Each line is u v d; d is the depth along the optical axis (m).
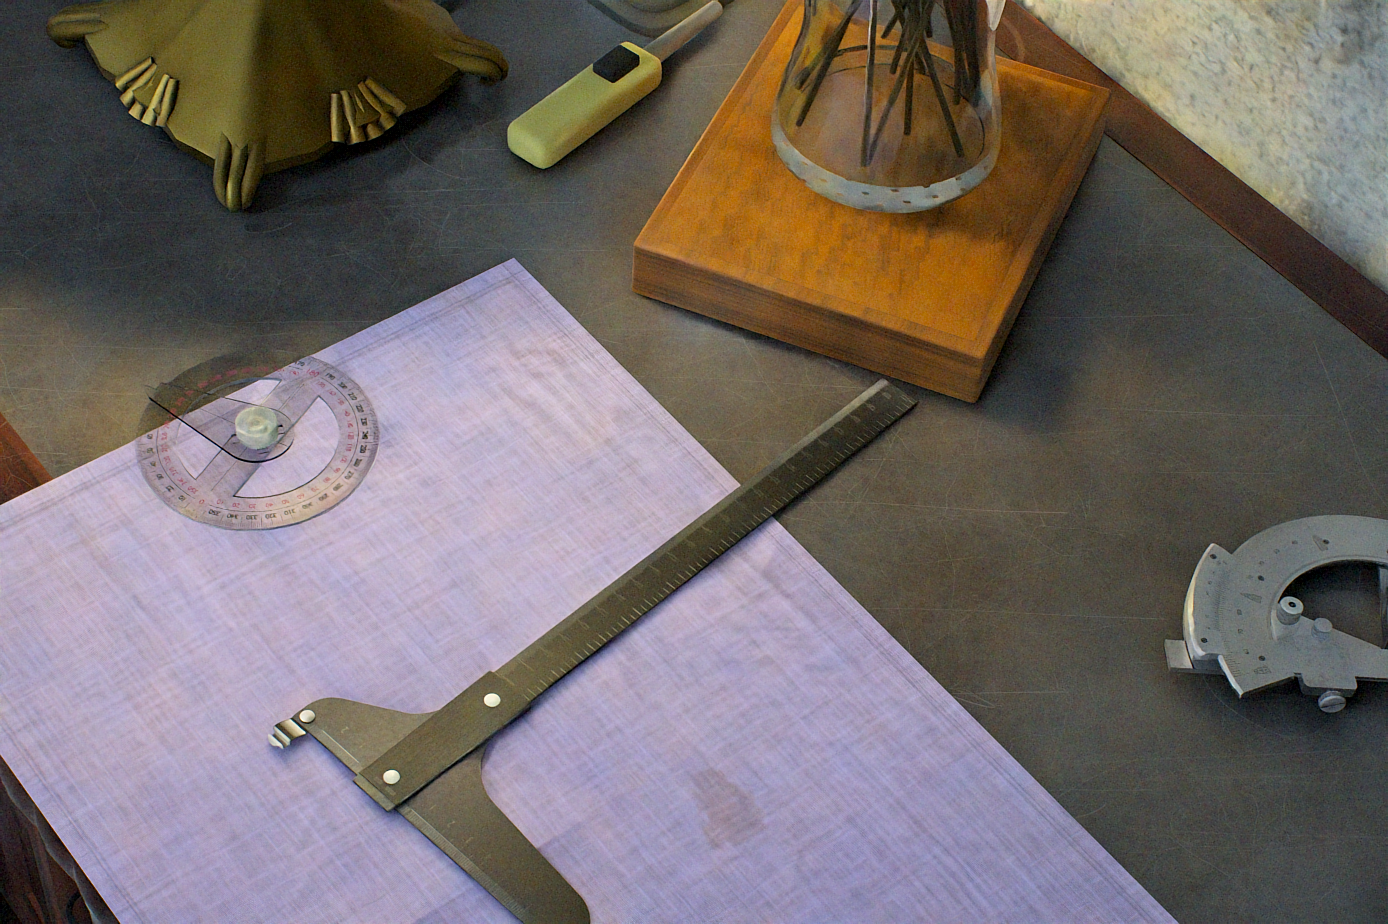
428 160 1.217
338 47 1.200
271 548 1.059
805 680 1.028
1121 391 1.140
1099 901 0.967
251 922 0.945
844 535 1.079
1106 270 1.190
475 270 1.171
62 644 1.023
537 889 0.956
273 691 1.013
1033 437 1.120
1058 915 0.963
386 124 1.207
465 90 1.251
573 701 1.016
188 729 0.999
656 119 1.243
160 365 1.124
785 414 1.122
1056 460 1.112
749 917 0.956
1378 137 1.191
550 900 0.954
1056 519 1.090
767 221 1.155
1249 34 1.230
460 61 1.228
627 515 1.080
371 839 0.971
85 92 1.237
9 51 1.254
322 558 1.057
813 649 1.038
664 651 1.034
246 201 1.172
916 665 1.035
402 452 1.097
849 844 0.979
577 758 0.999
